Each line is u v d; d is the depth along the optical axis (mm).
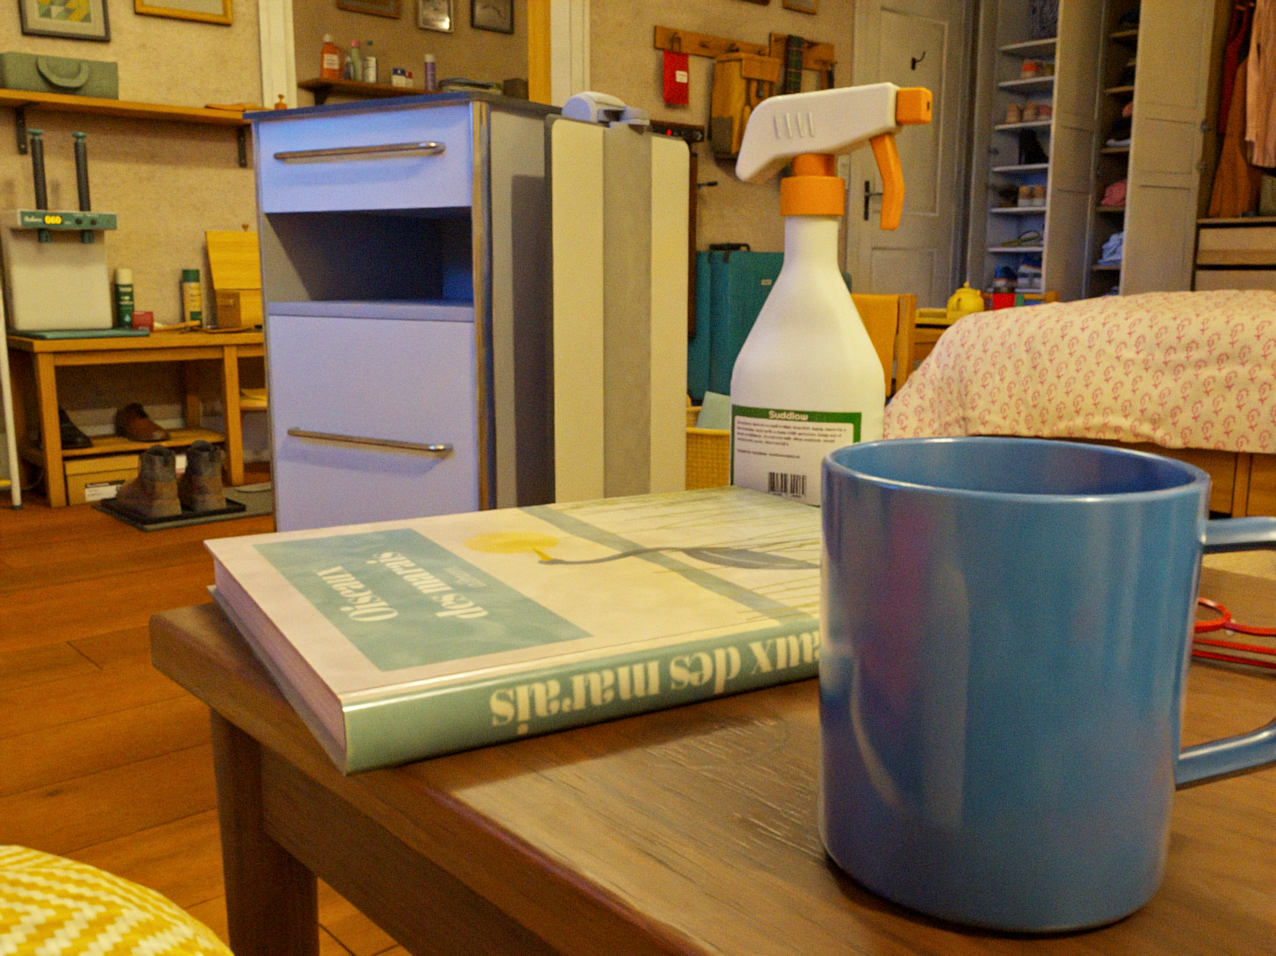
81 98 3301
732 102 5044
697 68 5102
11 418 3155
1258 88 5224
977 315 3627
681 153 1723
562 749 333
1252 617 464
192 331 3575
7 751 1602
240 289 3781
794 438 600
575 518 537
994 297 4276
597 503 572
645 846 277
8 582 2460
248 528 2981
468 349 1552
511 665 338
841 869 267
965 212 6593
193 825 1392
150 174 3648
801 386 595
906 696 237
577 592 414
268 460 4018
